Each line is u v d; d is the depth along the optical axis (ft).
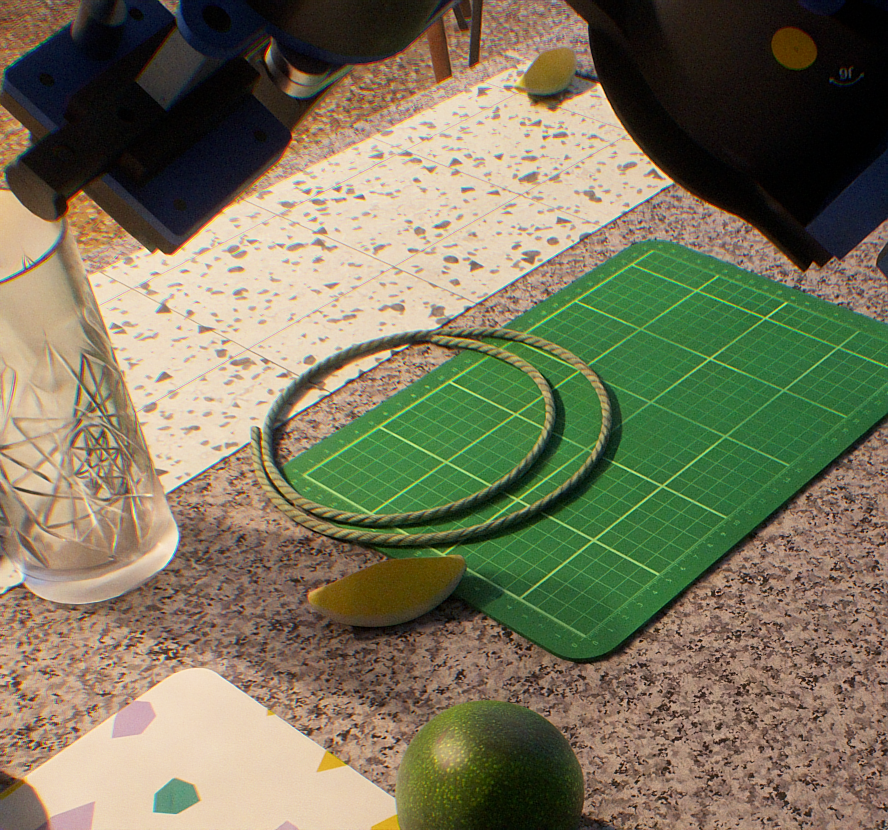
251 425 2.261
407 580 1.903
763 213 0.897
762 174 0.878
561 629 1.896
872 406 2.239
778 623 1.903
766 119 0.828
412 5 0.944
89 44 0.942
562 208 2.747
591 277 2.547
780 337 2.389
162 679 1.862
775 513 2.069
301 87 0.984
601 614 1.914
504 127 3.011
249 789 1.705
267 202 2.801
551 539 2.029
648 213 2.728
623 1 0.857
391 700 1.822
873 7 0.772
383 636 1.908
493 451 2.184
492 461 2.165
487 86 3.164
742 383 2.295
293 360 2.392
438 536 2.017
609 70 0.860
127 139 0.925
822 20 0.755
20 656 1.901
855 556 1.996
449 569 1.922
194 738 1.767
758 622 1.906
